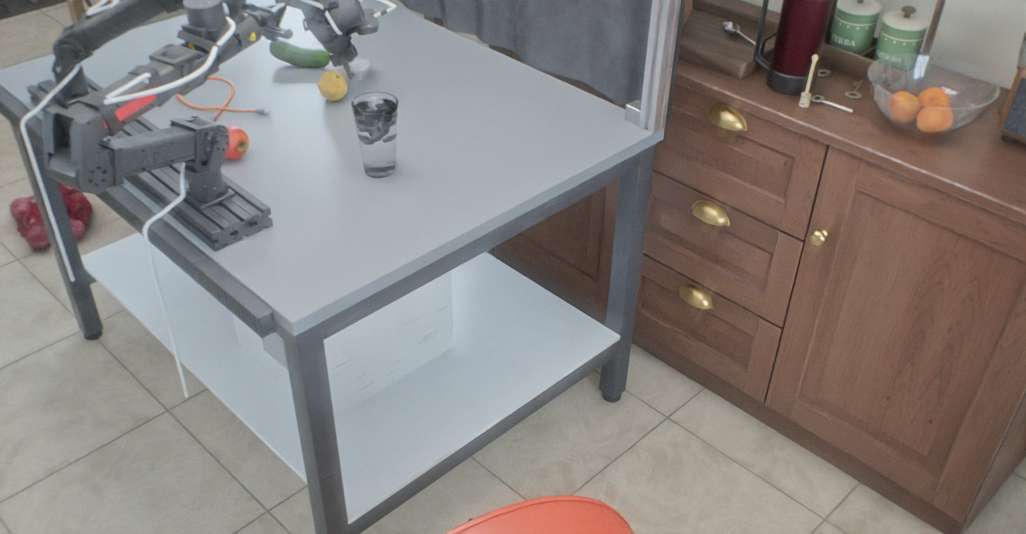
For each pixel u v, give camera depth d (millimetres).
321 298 1605
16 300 2851
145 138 1599
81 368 2625
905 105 1904
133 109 1529
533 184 1884
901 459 2164
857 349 2120
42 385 2573
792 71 2016
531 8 2211
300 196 1846
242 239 1735
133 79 1542
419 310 2189
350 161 1948
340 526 1924
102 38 1982
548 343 2355
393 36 2420
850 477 2338
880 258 1979
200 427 2456
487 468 2357
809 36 1966
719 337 2412
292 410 2173
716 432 2452
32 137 2091
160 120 2076
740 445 2418
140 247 2656
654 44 1942
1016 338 1838
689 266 2379
